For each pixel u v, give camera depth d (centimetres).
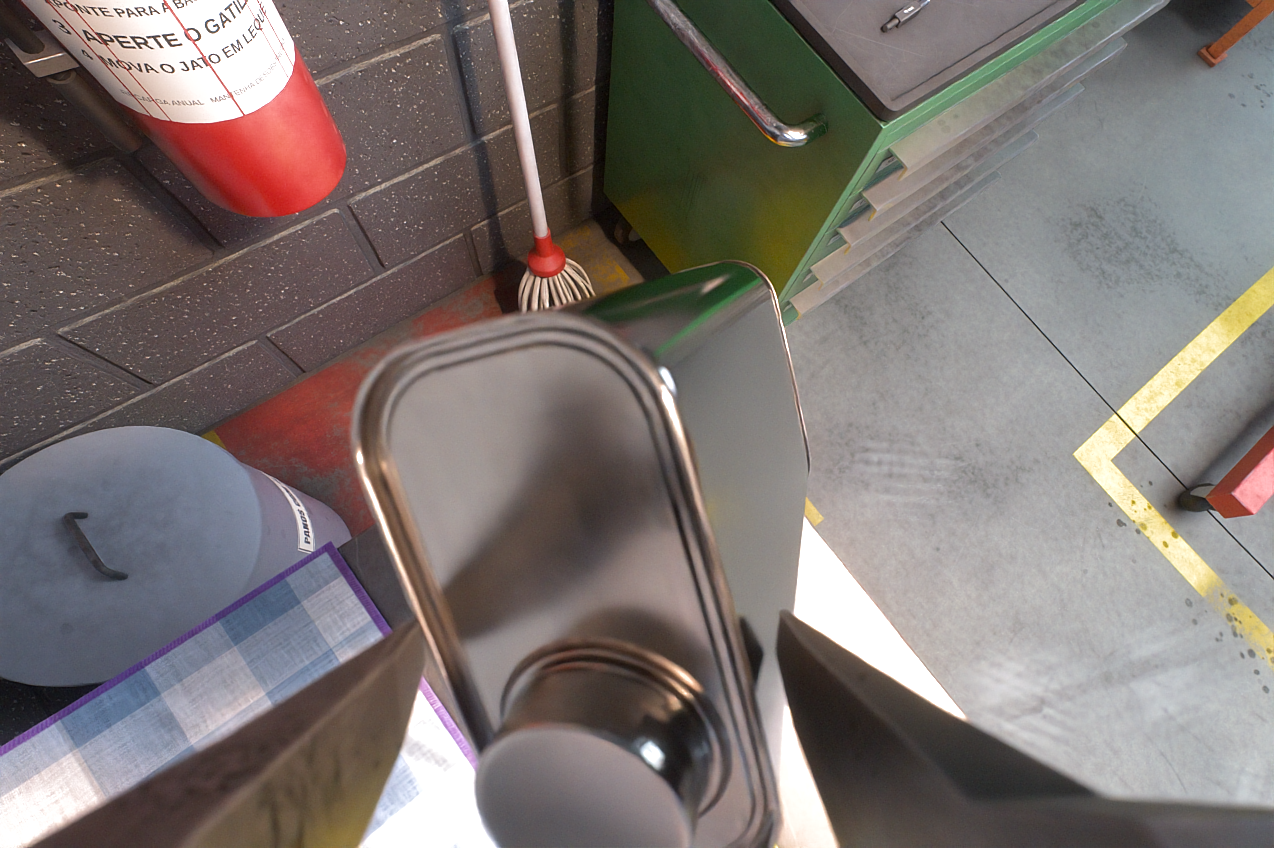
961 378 146.4
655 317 11.1
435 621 11.6
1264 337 165.2
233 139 55.7
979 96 76.8
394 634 10.7
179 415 108.7
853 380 141.4
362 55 77.0
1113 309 160.0
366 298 114.9
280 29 54.2
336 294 109.1
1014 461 142.3
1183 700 132.4
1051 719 126.5
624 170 116.2
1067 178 170.5
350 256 103.2
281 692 30.4
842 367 141.9
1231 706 133.8
